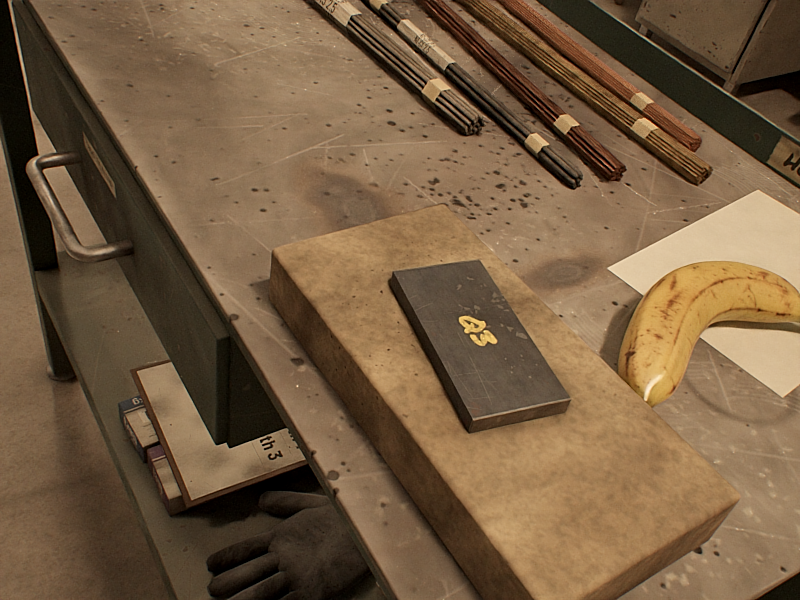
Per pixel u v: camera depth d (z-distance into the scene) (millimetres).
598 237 548
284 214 509
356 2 746
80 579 1147
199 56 629
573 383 392
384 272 427
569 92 692
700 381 464
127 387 1092
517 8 776
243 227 493
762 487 416
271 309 447
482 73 691
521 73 671
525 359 384
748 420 448
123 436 1036
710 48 2418
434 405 367
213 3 695
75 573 1152
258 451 1004
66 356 1356
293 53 659
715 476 366
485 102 640
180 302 532
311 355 422
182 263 526
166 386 1053
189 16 671
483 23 761
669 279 467
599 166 600
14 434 1293
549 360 400
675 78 701
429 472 351
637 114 652
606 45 755
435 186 560
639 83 724
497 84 681
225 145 552
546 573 316
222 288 453
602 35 756
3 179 1722
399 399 366
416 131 607
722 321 505
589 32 768
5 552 1159
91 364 1110
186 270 522
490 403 361
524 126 617
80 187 708
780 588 702
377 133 596
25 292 1508
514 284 438
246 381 518
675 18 2492
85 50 605
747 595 370
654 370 421
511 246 525
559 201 572
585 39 772
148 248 565
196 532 959
